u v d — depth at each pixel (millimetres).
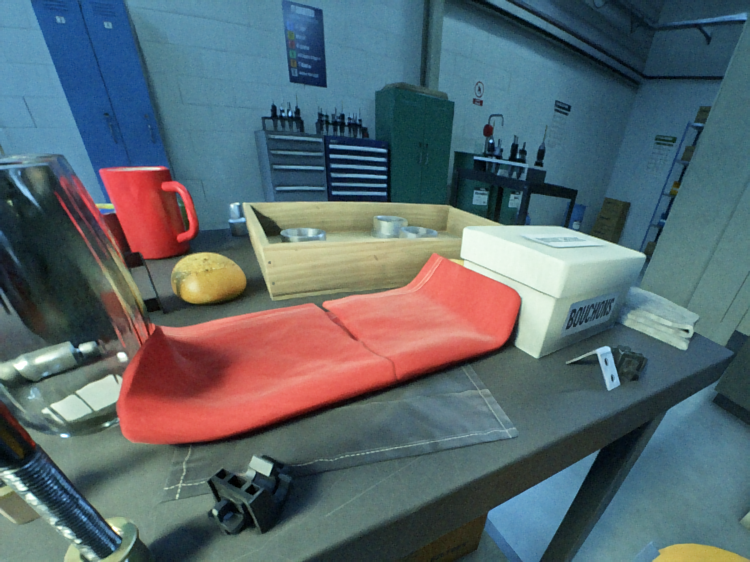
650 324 379
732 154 2141
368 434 193
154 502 144
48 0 1727
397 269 370
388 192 3662
